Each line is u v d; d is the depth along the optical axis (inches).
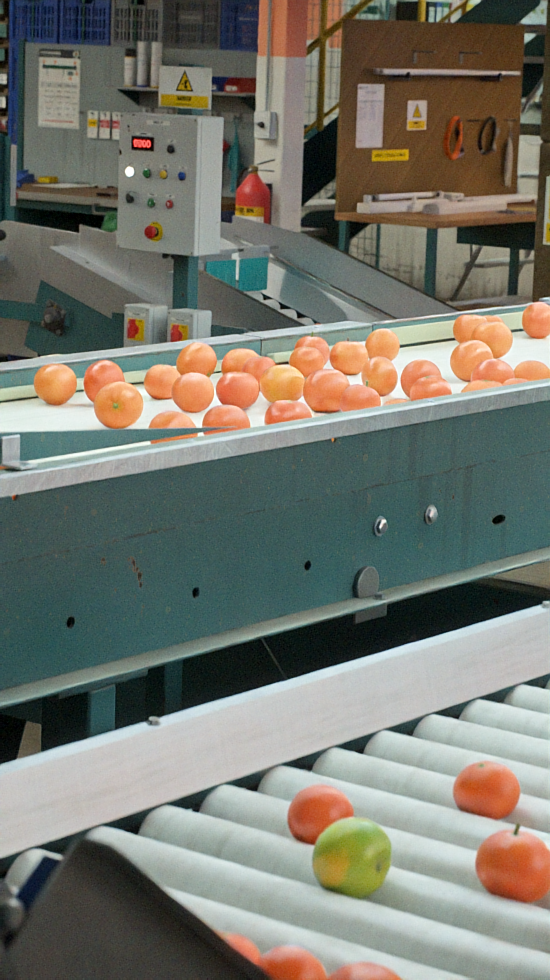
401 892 74.06
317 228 604.26
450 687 93.22
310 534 108.41
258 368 134.91
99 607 98.12
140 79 523.50
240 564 104.82
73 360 133.35
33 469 92.38
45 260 323.28
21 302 322.76
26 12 550.80
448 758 87.45
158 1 527.85
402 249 668.08
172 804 82.87
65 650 96.89
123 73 533.07
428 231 459.45
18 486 91.31
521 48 512.47
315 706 86.99
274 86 445.89
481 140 501.37
